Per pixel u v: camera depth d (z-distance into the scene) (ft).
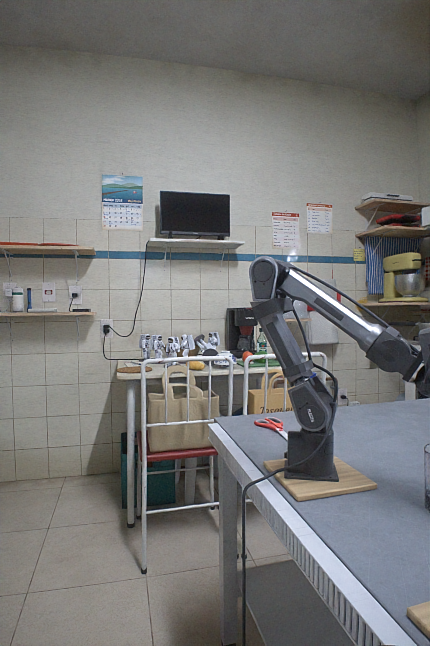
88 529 5.882
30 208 7.570
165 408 4.973
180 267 8.280
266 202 8.719
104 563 5.058
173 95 8.187
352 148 9.212
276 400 5.612
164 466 6.675
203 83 8.334
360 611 1.295
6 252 7.204
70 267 7.759
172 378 6.134
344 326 2.210
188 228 7.881
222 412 8.553
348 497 2.114
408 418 3.612
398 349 2.032
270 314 2.437
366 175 9.313
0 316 7.468
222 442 3.088
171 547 5.426
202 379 6.247
